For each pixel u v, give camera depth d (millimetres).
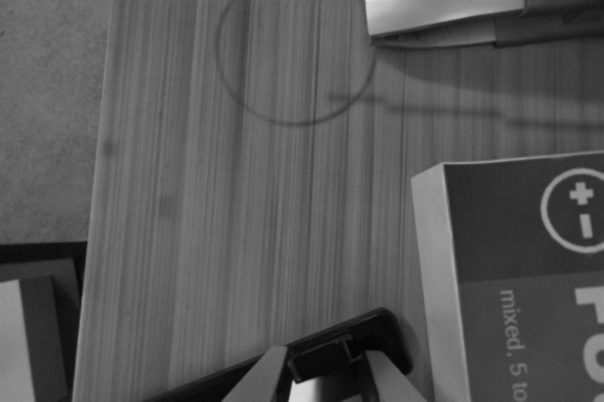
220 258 133
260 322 131
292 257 133
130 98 138
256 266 133
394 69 138
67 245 816
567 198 105
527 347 101
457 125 137
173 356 130
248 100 137
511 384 101
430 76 138
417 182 127
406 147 136
